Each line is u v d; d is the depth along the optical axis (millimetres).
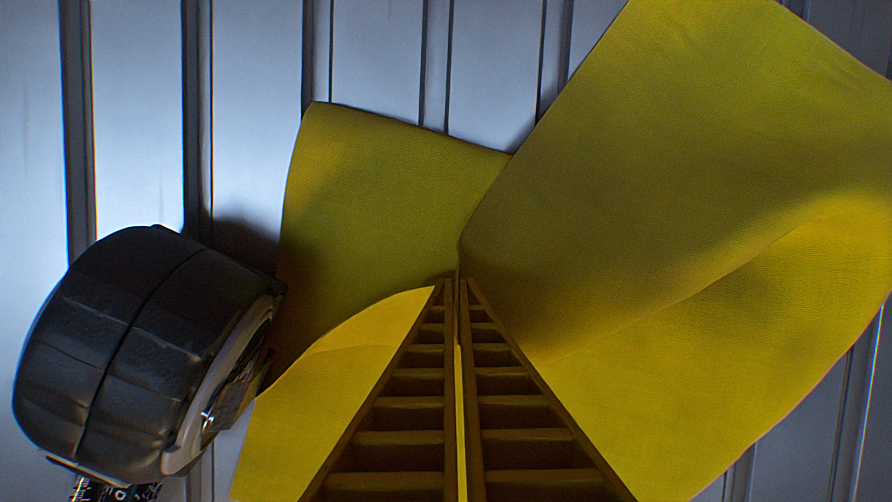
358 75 221
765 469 244
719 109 219
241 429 238
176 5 216
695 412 230
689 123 218
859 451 245
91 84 220
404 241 209
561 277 195
